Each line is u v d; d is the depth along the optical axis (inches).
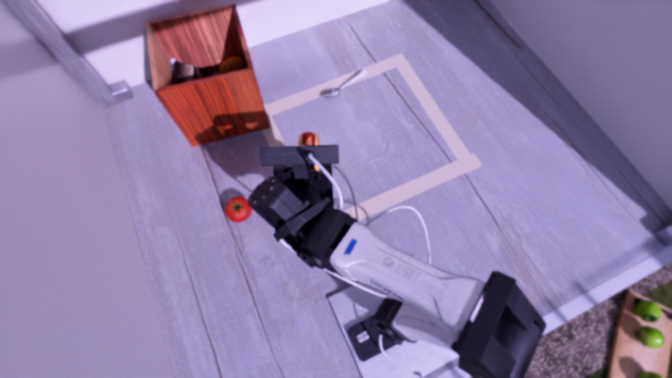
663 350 57.69
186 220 34.79
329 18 44.84
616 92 36.55
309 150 23.82
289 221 20.85
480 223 35.22
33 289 18.45
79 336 20.38
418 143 38.59
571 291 32.85
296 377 29.74
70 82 33.76
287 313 31.67
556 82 42.12
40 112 26.29
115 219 31.06
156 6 34.51
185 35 35.17
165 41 35.10
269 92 40.82
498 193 36.50
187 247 33.78
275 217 21.45
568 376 56.71
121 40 35.79
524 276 33.30
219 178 36.58
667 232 33.86
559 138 39.16
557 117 40.22
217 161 37.32
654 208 36.18
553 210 35.89
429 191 36.45
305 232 21.71
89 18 32.82
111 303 25.00
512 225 35.21
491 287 15.82
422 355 30.21
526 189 36.73
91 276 23.99
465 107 40.52
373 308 31.60
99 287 24.37
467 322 15.37
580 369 57.13
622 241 34.78
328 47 43.55
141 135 38.35
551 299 32.55
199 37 35.83
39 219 21.20
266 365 30.05
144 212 35.03
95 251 25.76
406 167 37.45
